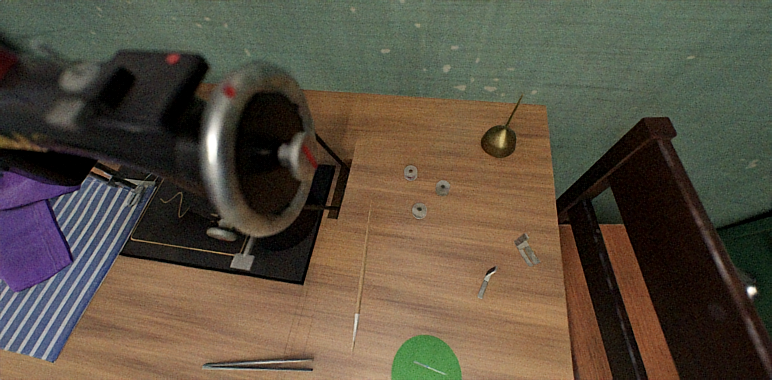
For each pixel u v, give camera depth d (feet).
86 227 1.328
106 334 1.117
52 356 1.090
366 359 1.013
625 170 1.126
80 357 1.087
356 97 1.571
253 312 1.112
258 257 1.209
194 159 0.636
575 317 1.918
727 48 1.291
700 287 0.840
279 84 0.683
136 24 1.695
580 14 1.256
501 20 1.334
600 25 1.285
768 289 2.460
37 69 0.577
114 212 1.352
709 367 0.818
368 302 1.097
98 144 0.591
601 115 1.783
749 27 1.198
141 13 1.617
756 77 1.396
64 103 0.477
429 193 1.281
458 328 1.035
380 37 1.518
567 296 1.978
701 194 2.433
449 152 1.369
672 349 0.933
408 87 1.820
